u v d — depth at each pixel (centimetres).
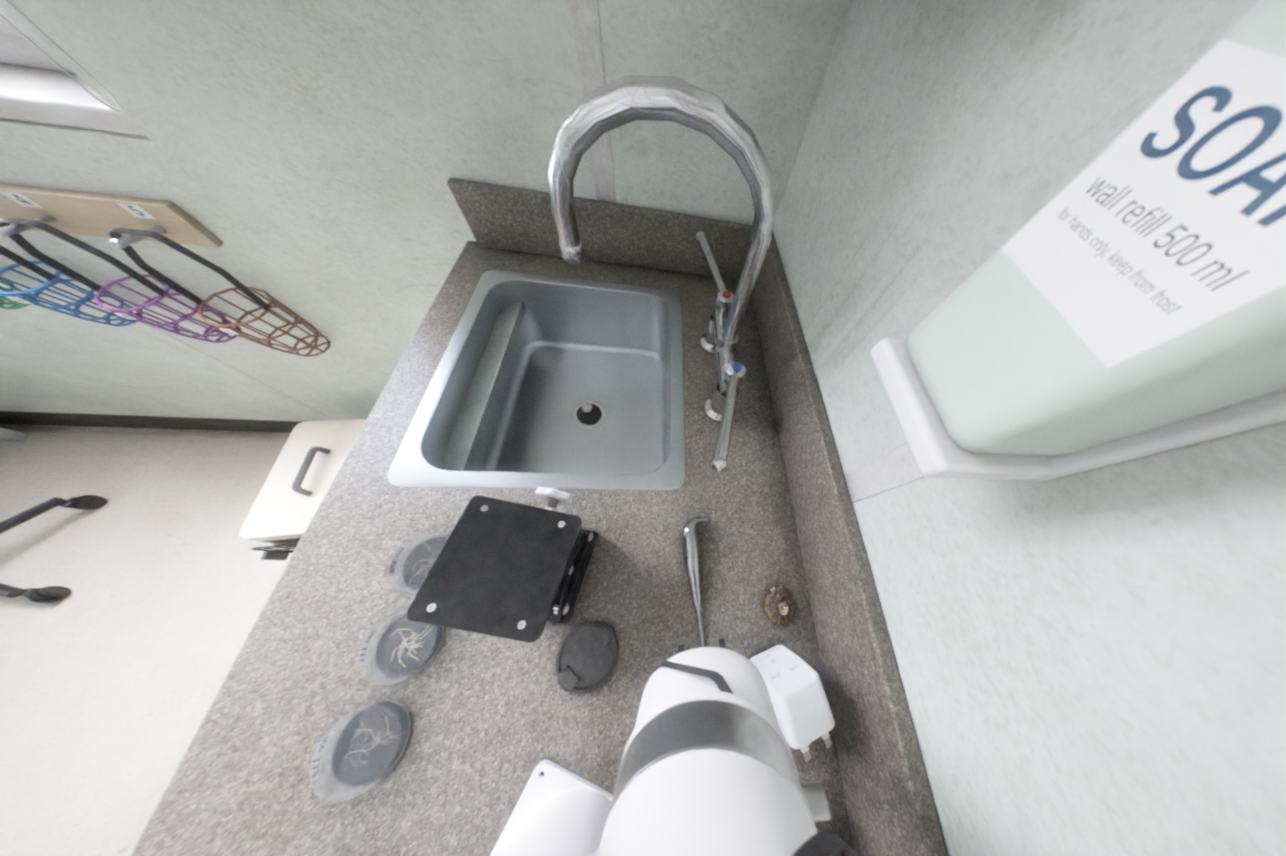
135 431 109.8
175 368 82.2
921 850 19.0
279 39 32.9
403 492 32.7
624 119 20.1
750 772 8.8
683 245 53.7
